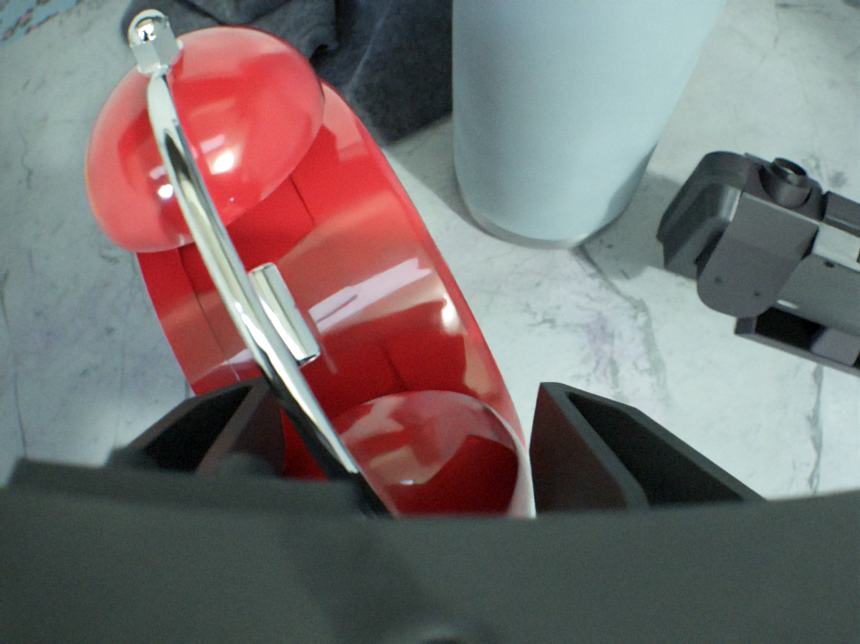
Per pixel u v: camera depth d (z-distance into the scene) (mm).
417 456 91
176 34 279
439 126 295
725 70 332
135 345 243
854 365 289
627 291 287
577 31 149
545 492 95
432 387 112
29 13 278
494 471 98
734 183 204
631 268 290
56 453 222
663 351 282
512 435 108
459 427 97
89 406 231
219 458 59
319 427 60
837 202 207
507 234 268
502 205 246
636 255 292
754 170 210
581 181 222
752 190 207
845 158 330
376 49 262
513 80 175
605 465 69
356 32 298
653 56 162
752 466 274
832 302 245
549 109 182
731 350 287
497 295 277
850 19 366
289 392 59
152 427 69
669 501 89
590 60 160
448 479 92
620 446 92
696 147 314
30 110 261
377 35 260
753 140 322
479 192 249
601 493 70
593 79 168
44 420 224
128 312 246
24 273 239
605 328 281
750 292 232
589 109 181
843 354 285
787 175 204
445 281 109
